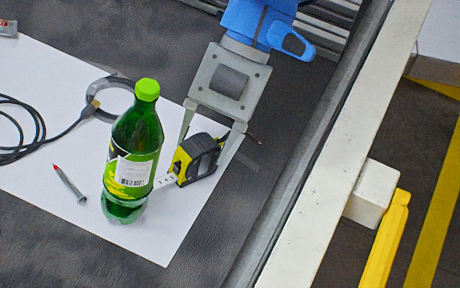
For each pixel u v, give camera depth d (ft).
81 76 4.330
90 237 3.694
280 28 3.732
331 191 3.940
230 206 3.978
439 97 9.869
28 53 4.359
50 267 3.551
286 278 3.557
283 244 3.673
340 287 7.758
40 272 3.525
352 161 4.100
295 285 3.543
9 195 3.750
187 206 3.918
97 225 3.739
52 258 3.582
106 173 3.571
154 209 3.865
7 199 3.733
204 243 3.804
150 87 3.274
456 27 10.263
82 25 4.596
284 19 3.753
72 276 3.545
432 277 8.062
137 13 4.761
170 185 3.979
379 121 4.332
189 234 3.819
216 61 3.821
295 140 4.360
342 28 5.074
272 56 4.764
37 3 4.636
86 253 3.635
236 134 3.903
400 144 9.197
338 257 7.984
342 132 4.220
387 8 5.438
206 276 3.688
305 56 3.751
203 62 3.827
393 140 9.215
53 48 4.422
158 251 3.717
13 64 4.284
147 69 4.476
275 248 3.650
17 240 3.604
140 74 4.439
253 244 3.952
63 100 4.193
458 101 9.895
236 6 3.755
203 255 3.759
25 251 3.577
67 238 3.665
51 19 4.575
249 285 3.795
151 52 4.571
